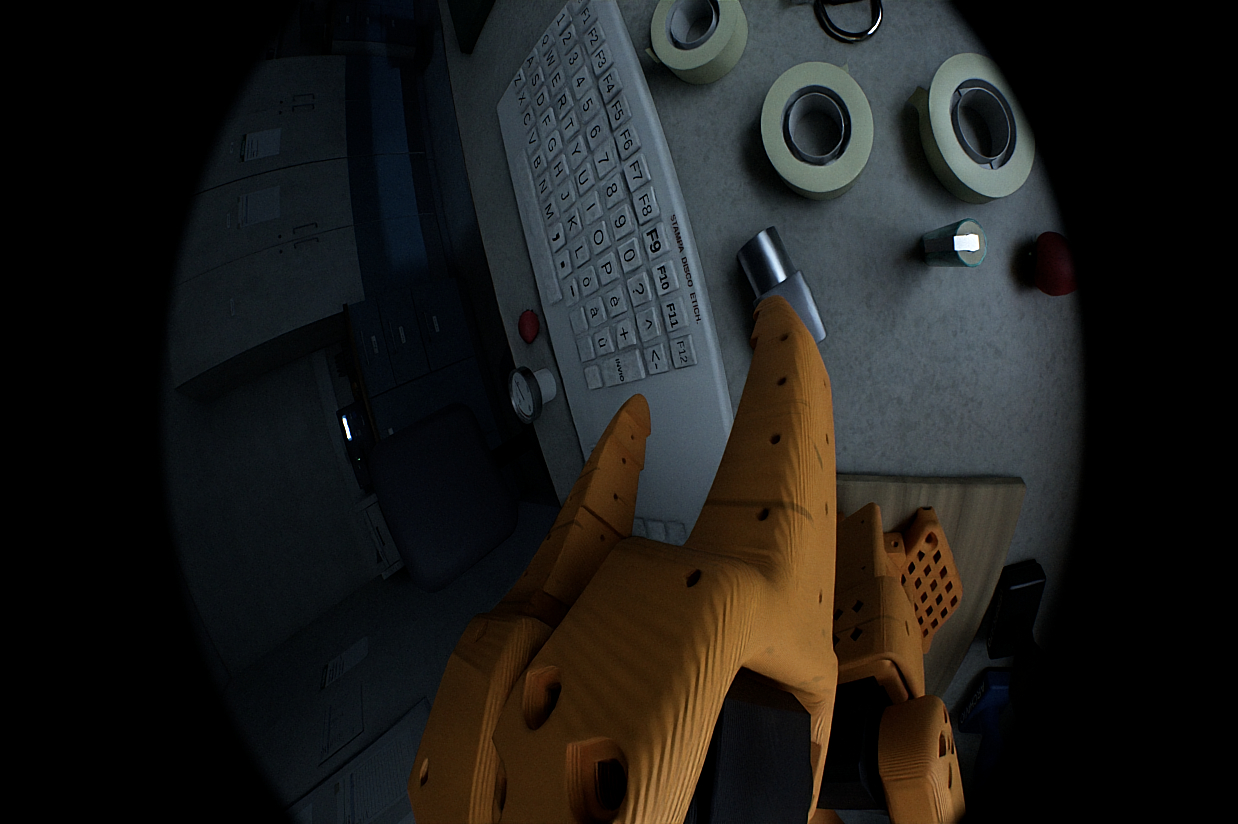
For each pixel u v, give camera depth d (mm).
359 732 521
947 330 93
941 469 108
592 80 154
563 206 200
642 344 198
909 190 87
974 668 96
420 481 732
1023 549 72
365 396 1314
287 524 1197
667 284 169
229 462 904
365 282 1420
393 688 703
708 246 165
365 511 1326
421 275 1718
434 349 1677
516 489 2035
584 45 147
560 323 244
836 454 150
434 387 1663
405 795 366
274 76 675
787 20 89
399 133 1527
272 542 1090
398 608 1190
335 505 1490
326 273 1219
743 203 144
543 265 231
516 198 234
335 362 1463
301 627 1133
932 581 103
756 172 133
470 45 222
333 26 849
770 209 136
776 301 59
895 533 121
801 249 132
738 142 133
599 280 205
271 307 954
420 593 1283
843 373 136
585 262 204
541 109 183
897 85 71
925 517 104
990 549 82
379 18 1133
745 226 147
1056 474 54
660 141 147
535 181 214
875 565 80
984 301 75
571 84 164
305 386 1387
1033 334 58
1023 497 66
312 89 939
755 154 130
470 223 1689
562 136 184
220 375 758
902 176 87
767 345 51
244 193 720
